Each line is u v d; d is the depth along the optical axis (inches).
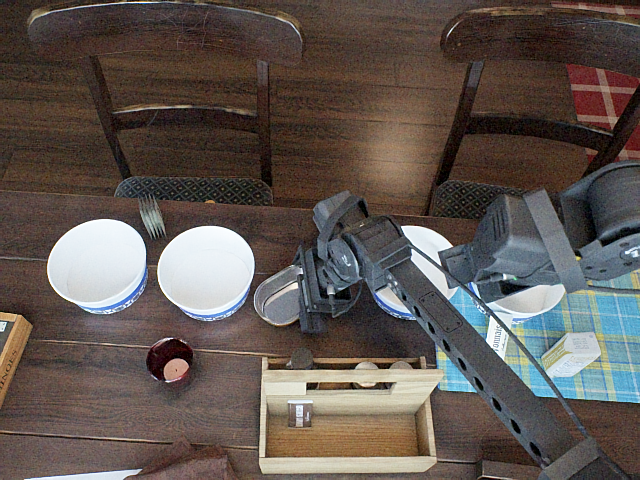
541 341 35.84
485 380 22.69
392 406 31.30
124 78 86.68
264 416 29.90
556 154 81.49
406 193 77.42
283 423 32.71
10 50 89.02
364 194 77.16
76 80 86.22
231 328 35.83
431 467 32.03
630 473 32.28
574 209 20.59
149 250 38.45
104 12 42.30
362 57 90.29
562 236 19.66
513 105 86.00
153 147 80.22
